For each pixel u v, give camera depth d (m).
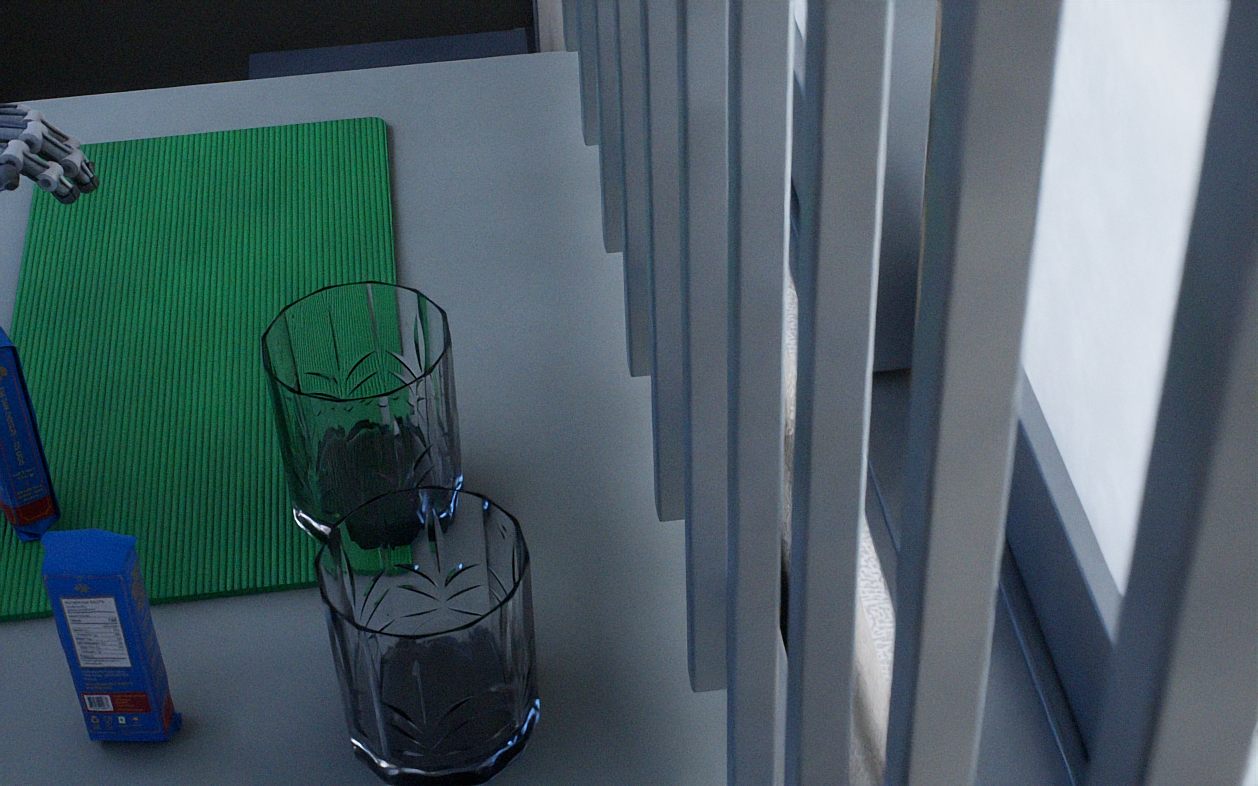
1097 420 0.715
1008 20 0.313
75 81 2.806
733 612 0.694
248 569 0.971
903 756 0.423
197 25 2.771
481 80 1.299
